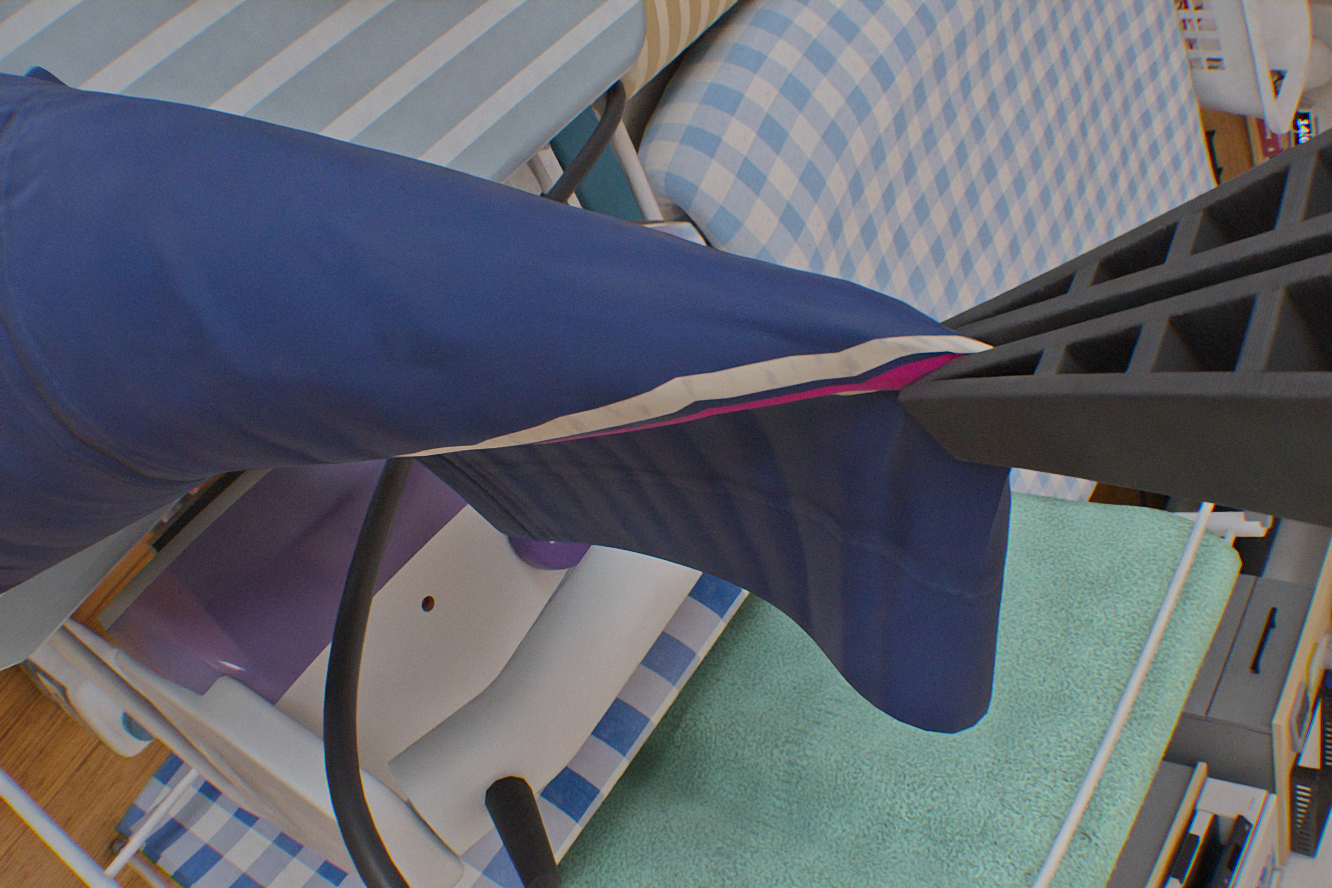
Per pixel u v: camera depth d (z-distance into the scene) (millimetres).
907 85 1056
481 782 304
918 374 120
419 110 414
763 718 703
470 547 374
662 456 176
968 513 133
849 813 642
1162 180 1591
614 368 134
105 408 180
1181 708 620
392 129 407
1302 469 81
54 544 228
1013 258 1275
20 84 254
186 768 822
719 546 185
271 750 304
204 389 167
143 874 1138
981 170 1208
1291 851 2539
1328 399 72
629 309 131
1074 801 546
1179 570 618
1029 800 589
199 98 352
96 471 196
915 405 120
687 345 129
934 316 1154
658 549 203
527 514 227
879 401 130
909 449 134
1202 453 90
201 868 673
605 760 632
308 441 167
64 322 176
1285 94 1762
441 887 309
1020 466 117
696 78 971
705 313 127
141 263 166
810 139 970
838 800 648
